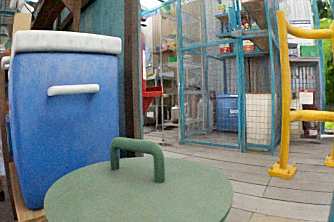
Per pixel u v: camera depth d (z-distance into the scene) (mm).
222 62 3851
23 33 379
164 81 4905
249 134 2221
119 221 204
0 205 925
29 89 410
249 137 2223
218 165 1856
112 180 296
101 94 590
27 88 405
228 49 3392
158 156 286
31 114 418
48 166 461
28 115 411
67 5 1107
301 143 2238
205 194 261
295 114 1517
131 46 964
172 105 4698
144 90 1173
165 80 4894
